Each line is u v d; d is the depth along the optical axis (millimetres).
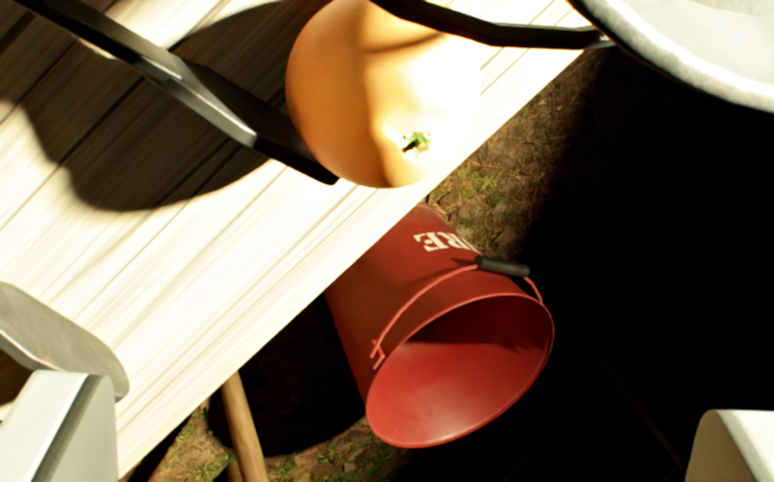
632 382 2098
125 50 220
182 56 253
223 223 294
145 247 287
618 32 118
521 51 301
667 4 140
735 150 1731
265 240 306
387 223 324
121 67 247
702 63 129
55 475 78
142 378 321
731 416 93
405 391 1476
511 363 1459
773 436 90
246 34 257
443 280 1293
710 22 145
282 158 250
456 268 1314
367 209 316
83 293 288
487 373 1479
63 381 91
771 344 1807
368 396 1285
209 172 280
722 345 1897
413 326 1252
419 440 1418
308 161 255
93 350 287
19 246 268
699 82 130
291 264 317
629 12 117
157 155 269
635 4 124
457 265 1321
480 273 1314
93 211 271
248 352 334
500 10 288
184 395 334
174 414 338
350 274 1383
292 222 306
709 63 130
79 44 238
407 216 1421
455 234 1420
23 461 79
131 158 266
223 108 238
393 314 1284
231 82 262
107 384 95
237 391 1442
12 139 246
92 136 256
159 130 264
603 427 2168
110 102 252
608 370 1617
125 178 269
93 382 91
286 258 314
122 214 276
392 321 1254
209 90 242
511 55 301
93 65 243
